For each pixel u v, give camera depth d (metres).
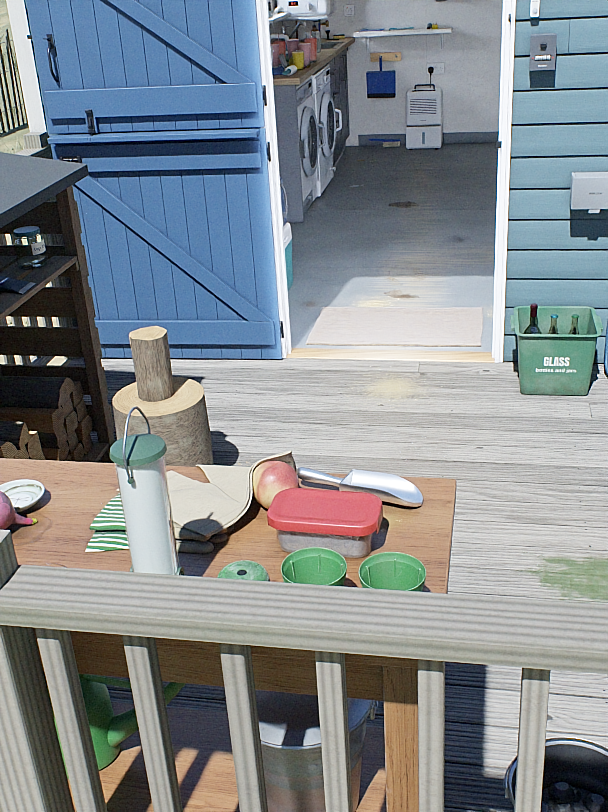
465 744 2.207
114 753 1.825
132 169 3.962
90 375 3.372
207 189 3.972
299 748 1.508
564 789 1.848
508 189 3.783
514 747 2.193
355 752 1.592
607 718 2.254
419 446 3.493
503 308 4.003
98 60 3.805
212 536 1.504
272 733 1.524
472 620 1.122
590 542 2.893
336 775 1.267
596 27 3.484
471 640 1.094
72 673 1.298
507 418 3.652
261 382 4.076
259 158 3.860
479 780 2.113
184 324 4.242
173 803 1.358
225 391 4.015
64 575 1.251
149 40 3.740
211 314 4.222
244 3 3.626
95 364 3.348
